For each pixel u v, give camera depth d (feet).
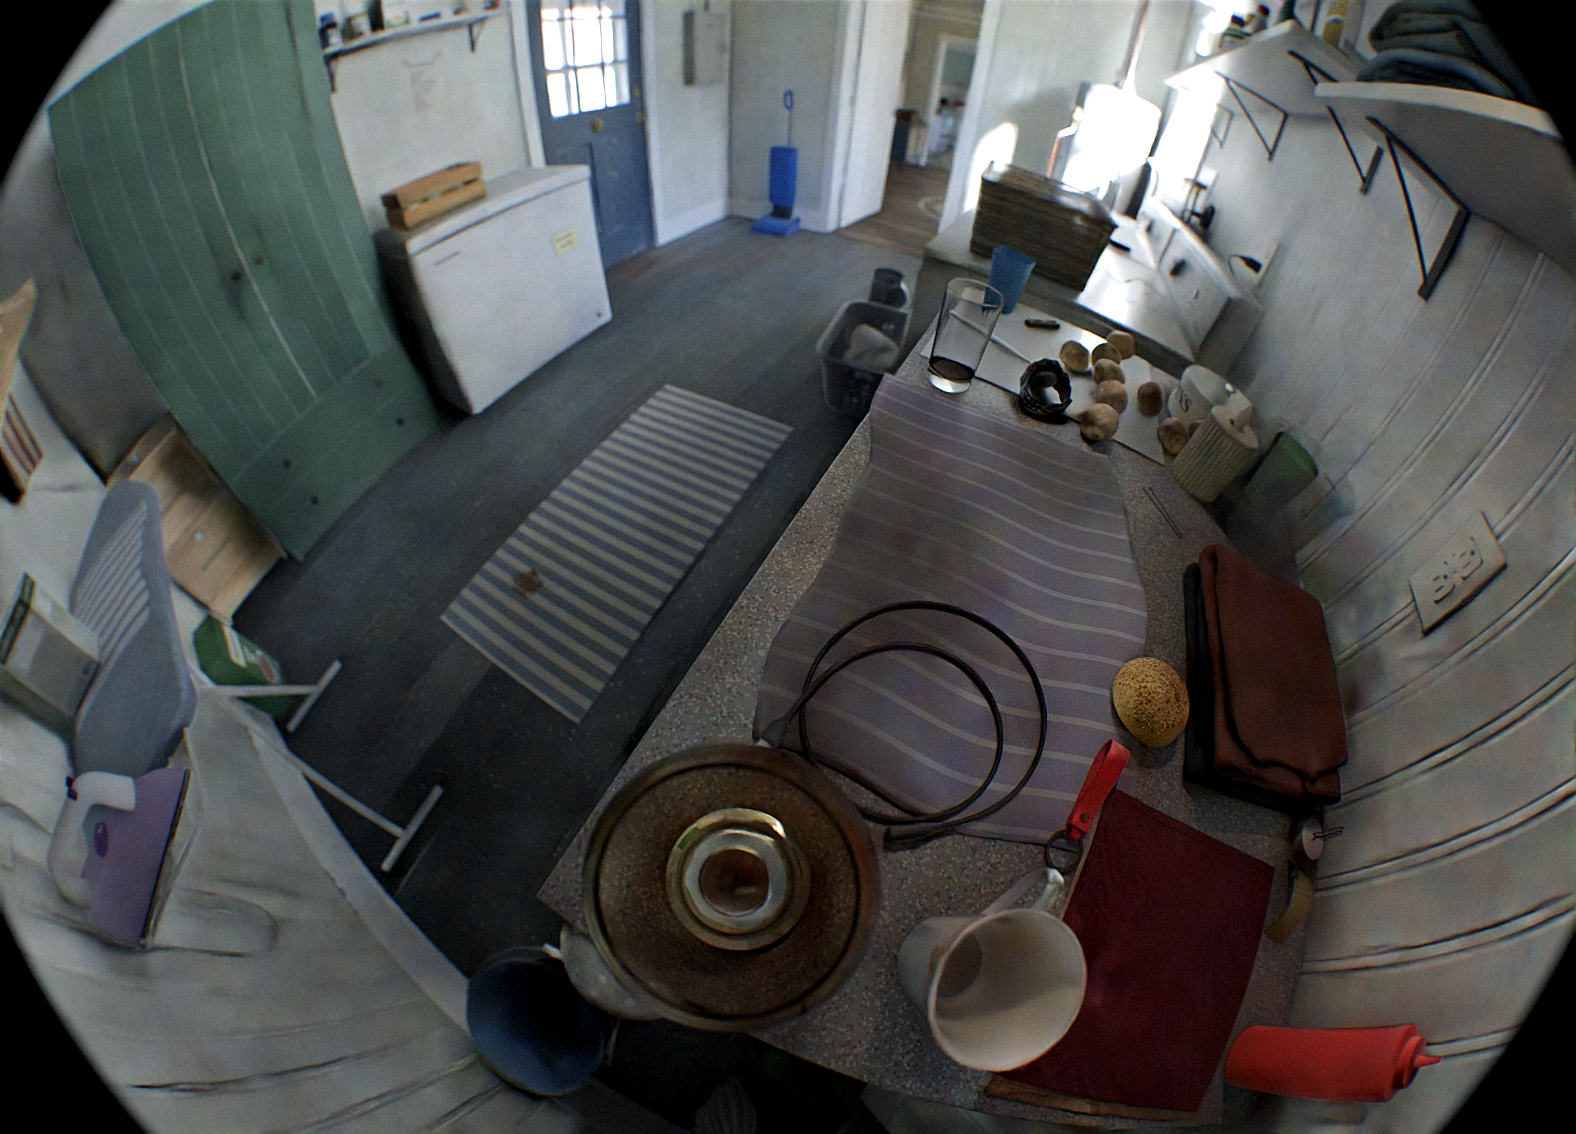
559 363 6.824
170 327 1.807
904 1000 0.683
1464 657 0.459
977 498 1.460
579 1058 1.949
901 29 7.924
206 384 2.451
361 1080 0.796
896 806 0.927
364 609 4.129
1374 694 0.795
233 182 1.732
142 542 1.164
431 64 3.459
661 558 4.783
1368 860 0.545
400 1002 1.600
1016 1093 0.526
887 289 7.183
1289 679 0.929
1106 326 2.564
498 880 2.894
